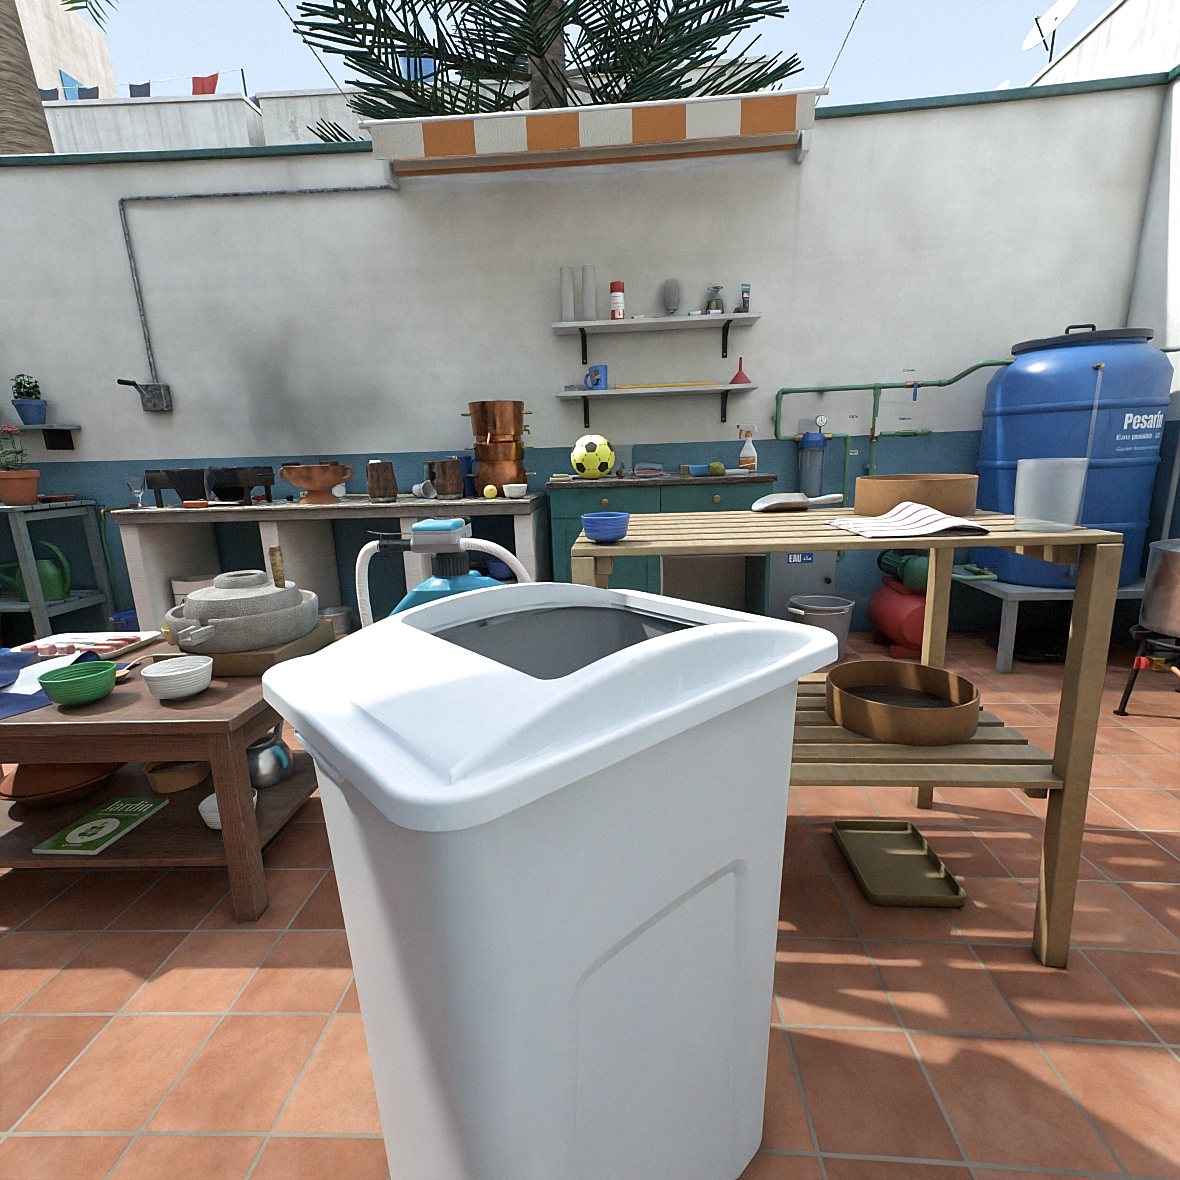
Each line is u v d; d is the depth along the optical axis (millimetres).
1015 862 1517
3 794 1614
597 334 3101
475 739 506
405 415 3244
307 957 1303
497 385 3183
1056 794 1170
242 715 1321
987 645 3062
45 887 1562
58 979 1285
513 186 2986
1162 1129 950
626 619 1055
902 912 1367
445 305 3117
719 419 3151
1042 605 3251
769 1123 961
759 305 3028
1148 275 2838
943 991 1175
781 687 763
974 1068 1036
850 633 3320
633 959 663
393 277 3105
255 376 3249
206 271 3155
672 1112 760
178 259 3152
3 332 3283
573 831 567
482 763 489
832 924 1337
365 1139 960
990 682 2606
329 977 1251
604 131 2602
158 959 1319
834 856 1552
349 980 1241
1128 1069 1035
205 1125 994
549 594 952
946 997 1163
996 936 1299
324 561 3296
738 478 2670
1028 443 2615
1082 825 1160
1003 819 1684
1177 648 2130
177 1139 977
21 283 3225
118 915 1452
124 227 3119
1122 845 1572
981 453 2873
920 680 1526
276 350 3215
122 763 1754
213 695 1418
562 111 2597
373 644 737
